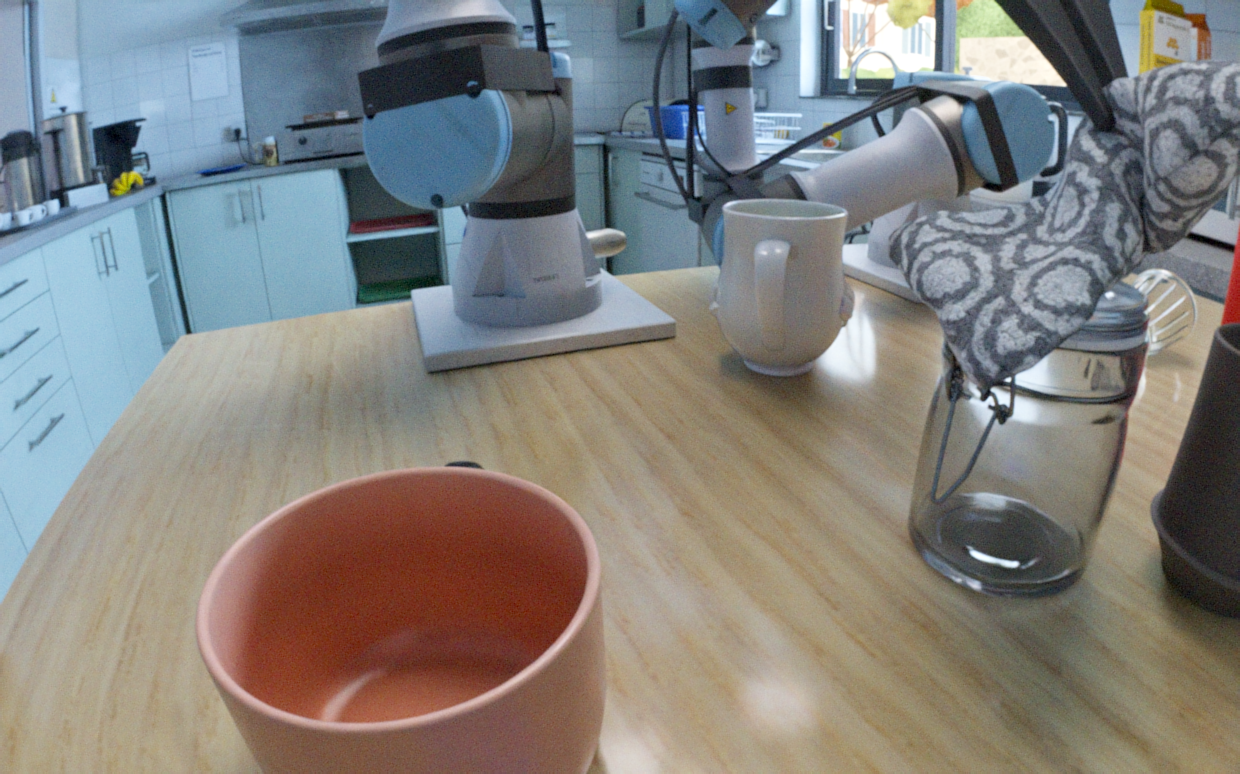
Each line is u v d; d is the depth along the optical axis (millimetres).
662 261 2848
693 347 513
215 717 190
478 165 368
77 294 1819
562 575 198
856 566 268
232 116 3128
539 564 207
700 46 597
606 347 516
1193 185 145
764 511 309
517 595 219
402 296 3333
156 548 276
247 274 2933
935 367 467
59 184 2163
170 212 2702
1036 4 188
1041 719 184
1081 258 171
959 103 521
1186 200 151
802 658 223
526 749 134
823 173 555
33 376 1490
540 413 412
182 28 2864
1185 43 929
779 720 198
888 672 213
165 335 2811
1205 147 134
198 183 2674
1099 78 187
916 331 540
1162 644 203
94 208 1954
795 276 413
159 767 167
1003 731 182
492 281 525
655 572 271
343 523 201
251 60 3049
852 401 417
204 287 2877
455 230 3210
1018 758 172
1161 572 241
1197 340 516
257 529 175
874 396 423
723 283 446
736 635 235
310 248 2999
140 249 2421
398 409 420
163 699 194
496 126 361
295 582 190
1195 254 810
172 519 299
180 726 184
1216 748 153
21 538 1301
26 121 2201
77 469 1691
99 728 175
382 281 3710
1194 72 137
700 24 495
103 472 339
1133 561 251
